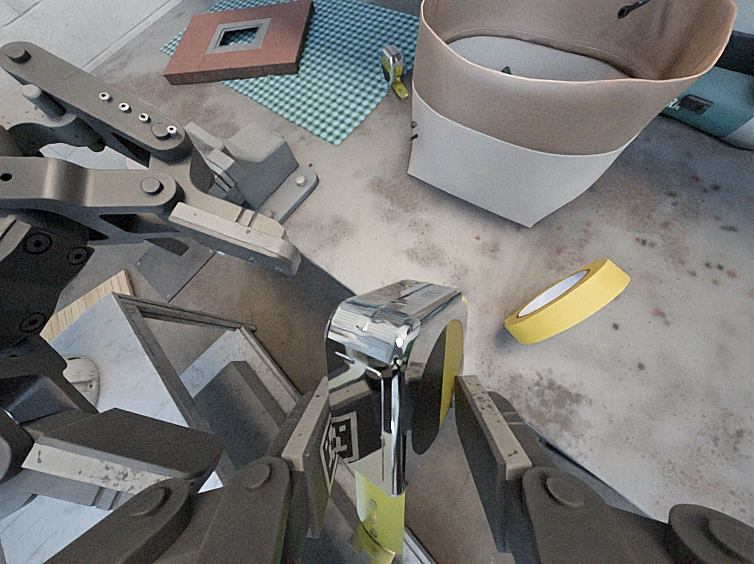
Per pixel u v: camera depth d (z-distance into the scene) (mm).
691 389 263
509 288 322
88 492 58
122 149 89
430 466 976
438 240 357
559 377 283
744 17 359
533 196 294
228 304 1322
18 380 67
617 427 262
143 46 642
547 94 196
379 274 353
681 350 275
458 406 82
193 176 82
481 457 60
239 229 74
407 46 498
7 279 66
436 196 381
